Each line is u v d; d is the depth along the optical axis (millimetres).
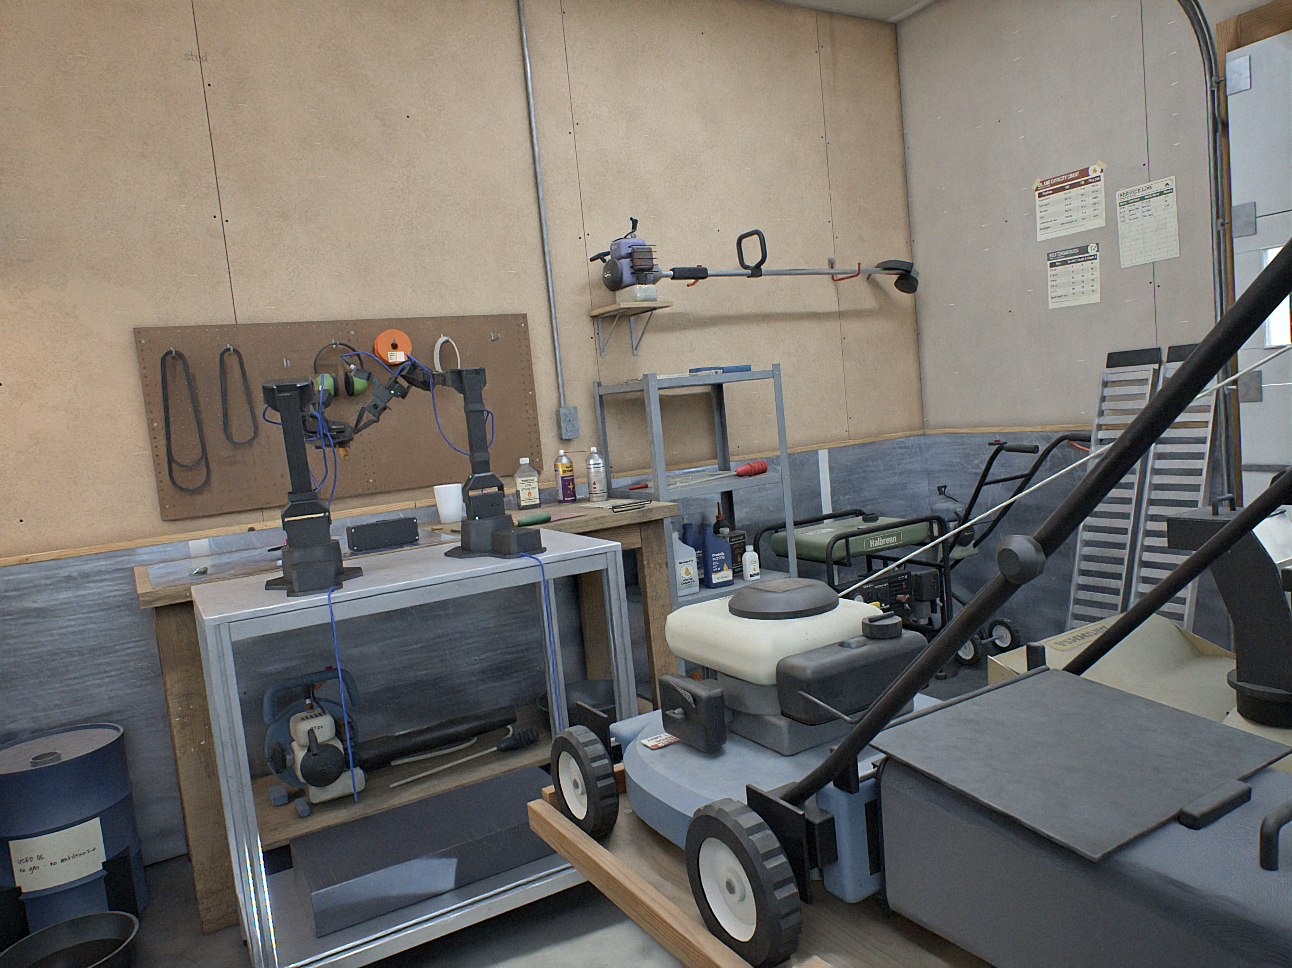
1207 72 2902
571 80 3301
